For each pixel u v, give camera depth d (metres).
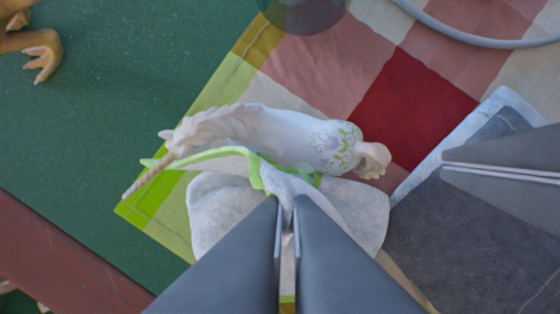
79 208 0.295
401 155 0.297
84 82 0.298
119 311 0.293
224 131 0.205
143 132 0.297
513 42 0.295
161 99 0.298
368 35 0.300
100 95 0.298
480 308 0.266
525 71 0.301
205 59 0.300
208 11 0.301
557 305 0.272
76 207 0.295
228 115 0.201
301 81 0.299
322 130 0.224
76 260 0.294
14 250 0.293
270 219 0.126
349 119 0.298
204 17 0.301
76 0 0.300
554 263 0.267
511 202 0.129
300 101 0.298
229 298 0.080
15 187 0.295
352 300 0.080
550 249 0.267
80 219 0.295
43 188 0.295
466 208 0.268
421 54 0.300
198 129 0.196
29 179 0.296
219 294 0.081
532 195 0.123
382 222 0.261
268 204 0.141
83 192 0.296
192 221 0.260
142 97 0.298
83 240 0.294
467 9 0.301
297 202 0.147
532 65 0.301
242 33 0.301
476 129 0.285
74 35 0.299
